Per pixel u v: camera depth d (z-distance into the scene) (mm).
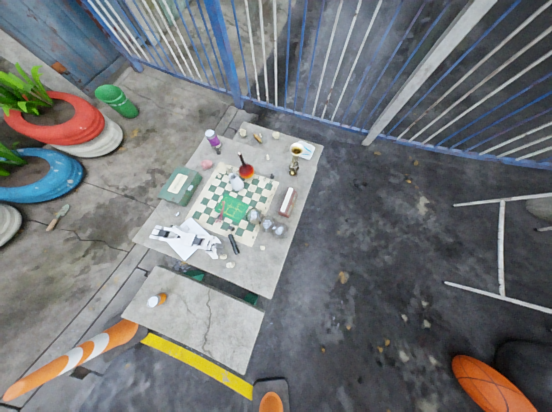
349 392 1234
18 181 1623
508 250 1559
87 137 1694
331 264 1501
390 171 1828
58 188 1652
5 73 1598
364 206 1691
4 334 1389
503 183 1768
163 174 1821
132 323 1325
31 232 1619
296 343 1311
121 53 2176
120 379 1274
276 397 1198
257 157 1048
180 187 895
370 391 1239
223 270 820
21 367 1327
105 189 1782
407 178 1798
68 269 1511
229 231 886
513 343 1314
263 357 1285
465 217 1653
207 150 1066
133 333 1325
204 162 980
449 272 1490
